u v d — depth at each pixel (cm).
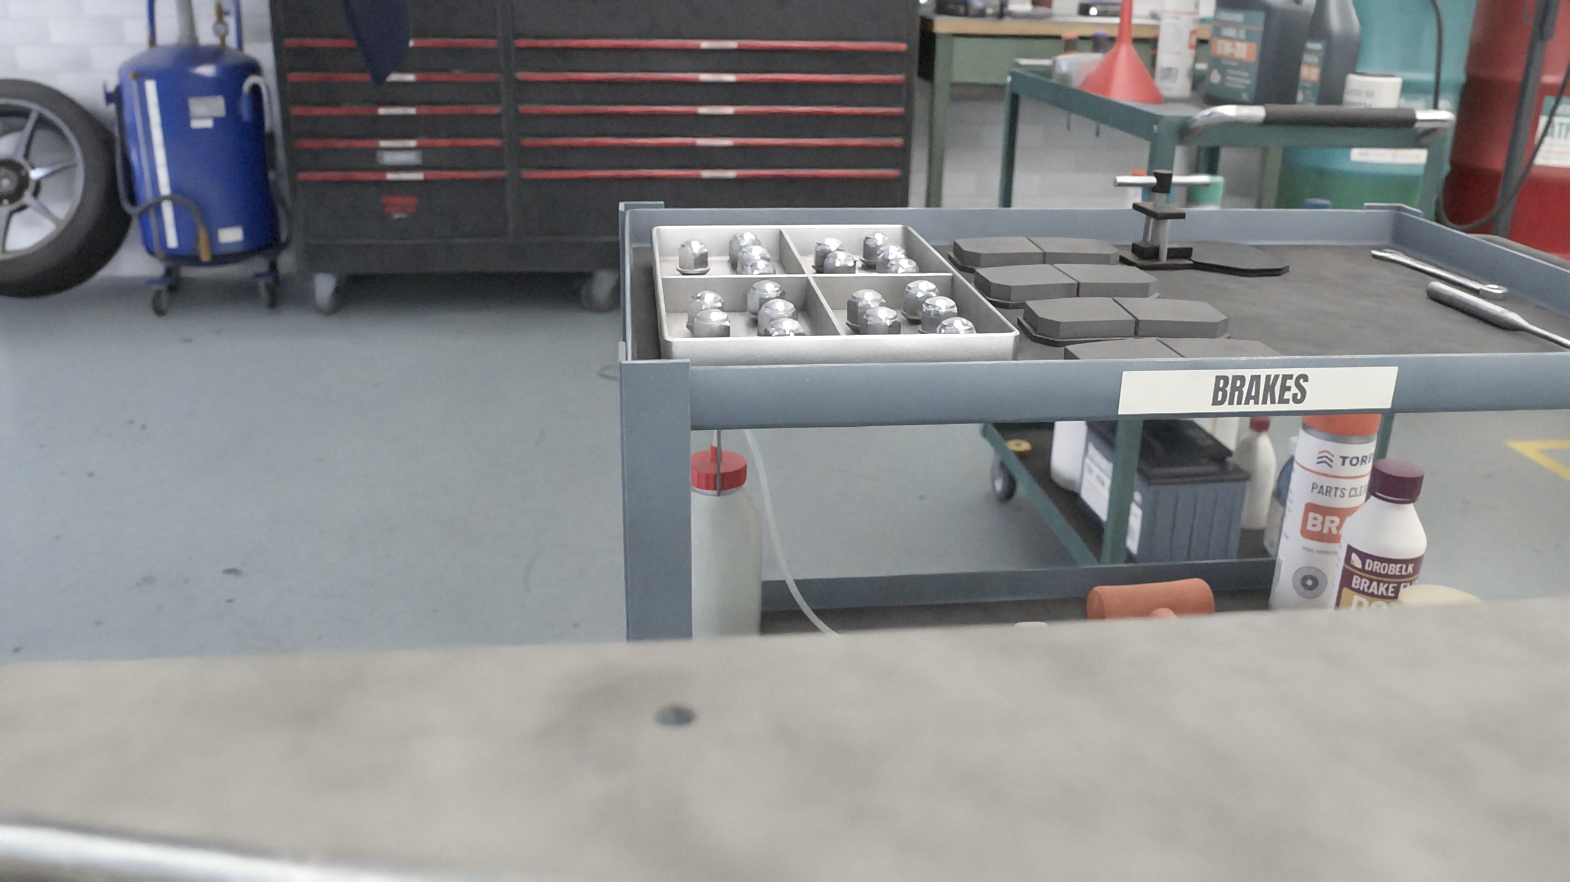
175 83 359.4
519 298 409.1
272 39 348.5
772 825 25.2
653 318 82.9
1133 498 203.9
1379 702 29.9
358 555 234.9
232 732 27.8
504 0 352.7
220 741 27.4
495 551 237.8
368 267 374.6
